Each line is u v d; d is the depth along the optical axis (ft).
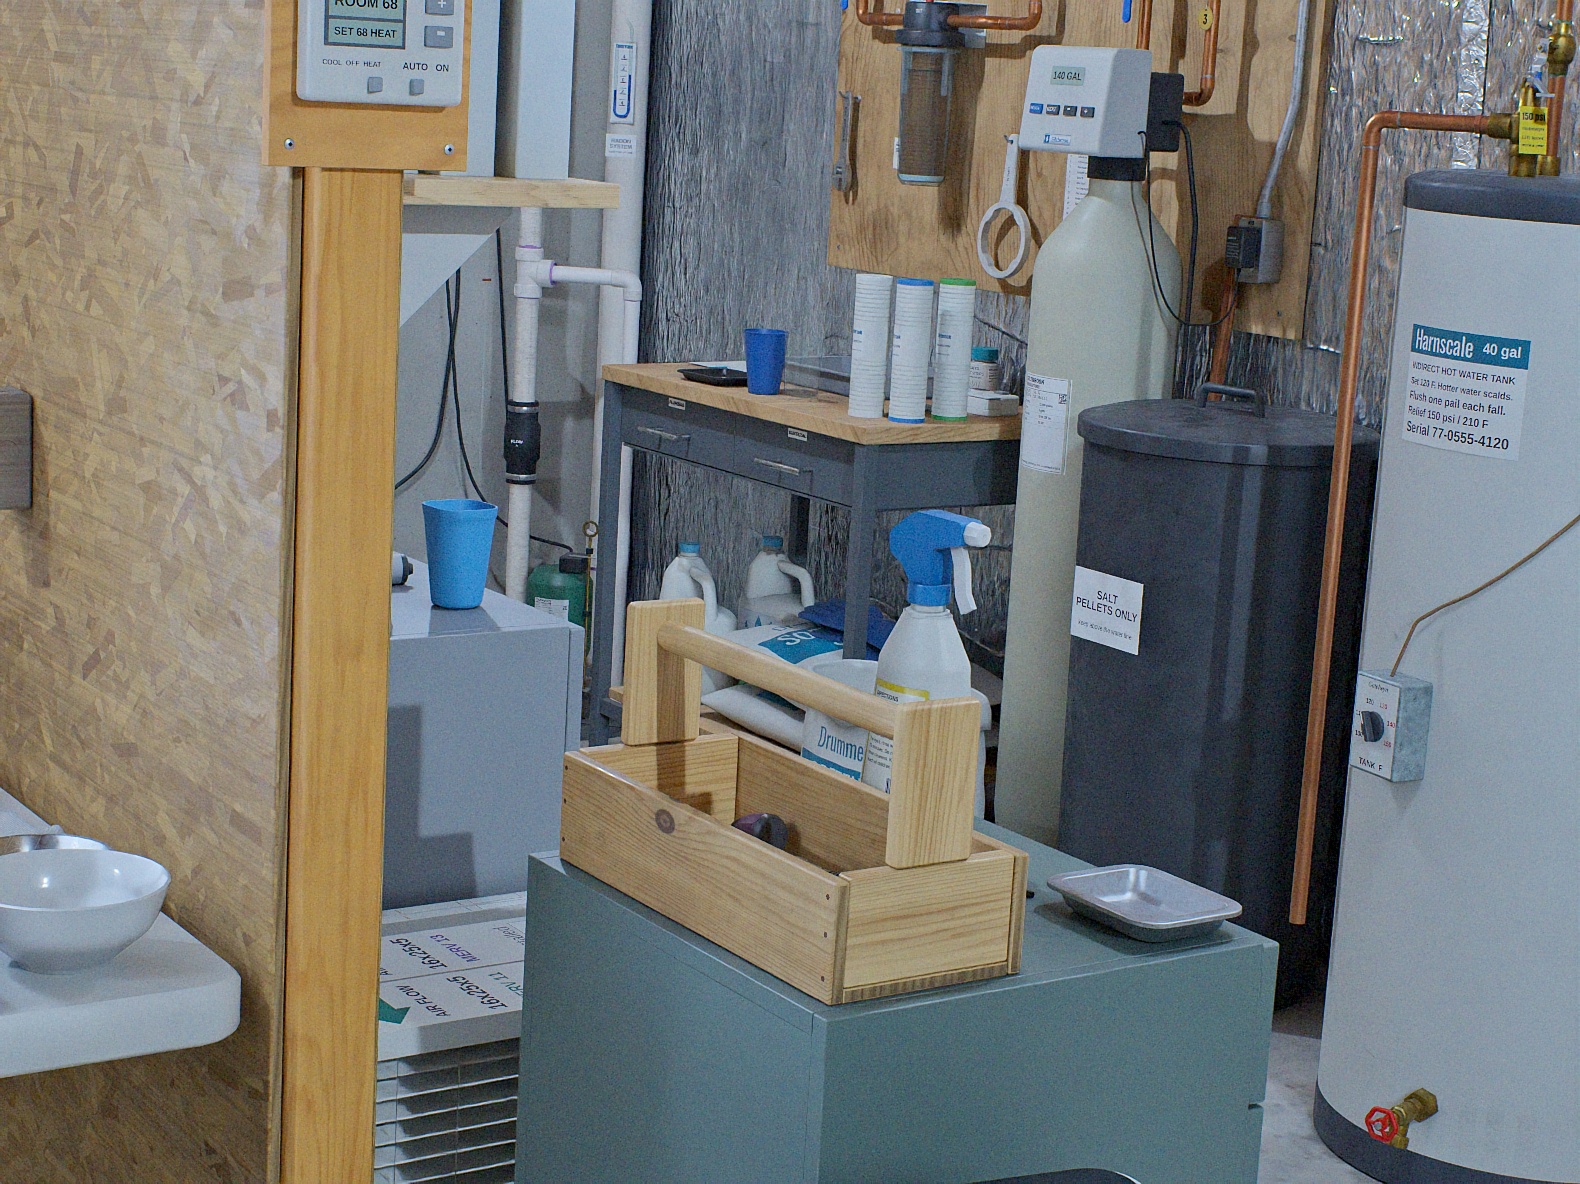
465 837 8.449
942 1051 5.886
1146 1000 6.200
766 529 19.248
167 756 7.017
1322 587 12.084
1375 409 14.308
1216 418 13.719
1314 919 14.141
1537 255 10.946
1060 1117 6.119
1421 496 11.479
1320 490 13.438
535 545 20.589
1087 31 15.963
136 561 7.122
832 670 15.268
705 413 16.733
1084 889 6.587
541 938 6.726
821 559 18.686
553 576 19.249
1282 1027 13.803
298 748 6.416
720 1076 6.060
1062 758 15.212
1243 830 13.693
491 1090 7.574
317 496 6.281
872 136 17.802
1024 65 16.463
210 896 6.825
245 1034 6.685
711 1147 6.110
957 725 5.827
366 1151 6.684
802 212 18.643
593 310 20.486
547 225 20.134
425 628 8.358
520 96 6.768
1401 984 11.725
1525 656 11.186
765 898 5.952
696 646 6.560
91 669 7.459
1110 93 14.433
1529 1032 11.417
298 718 6.406
